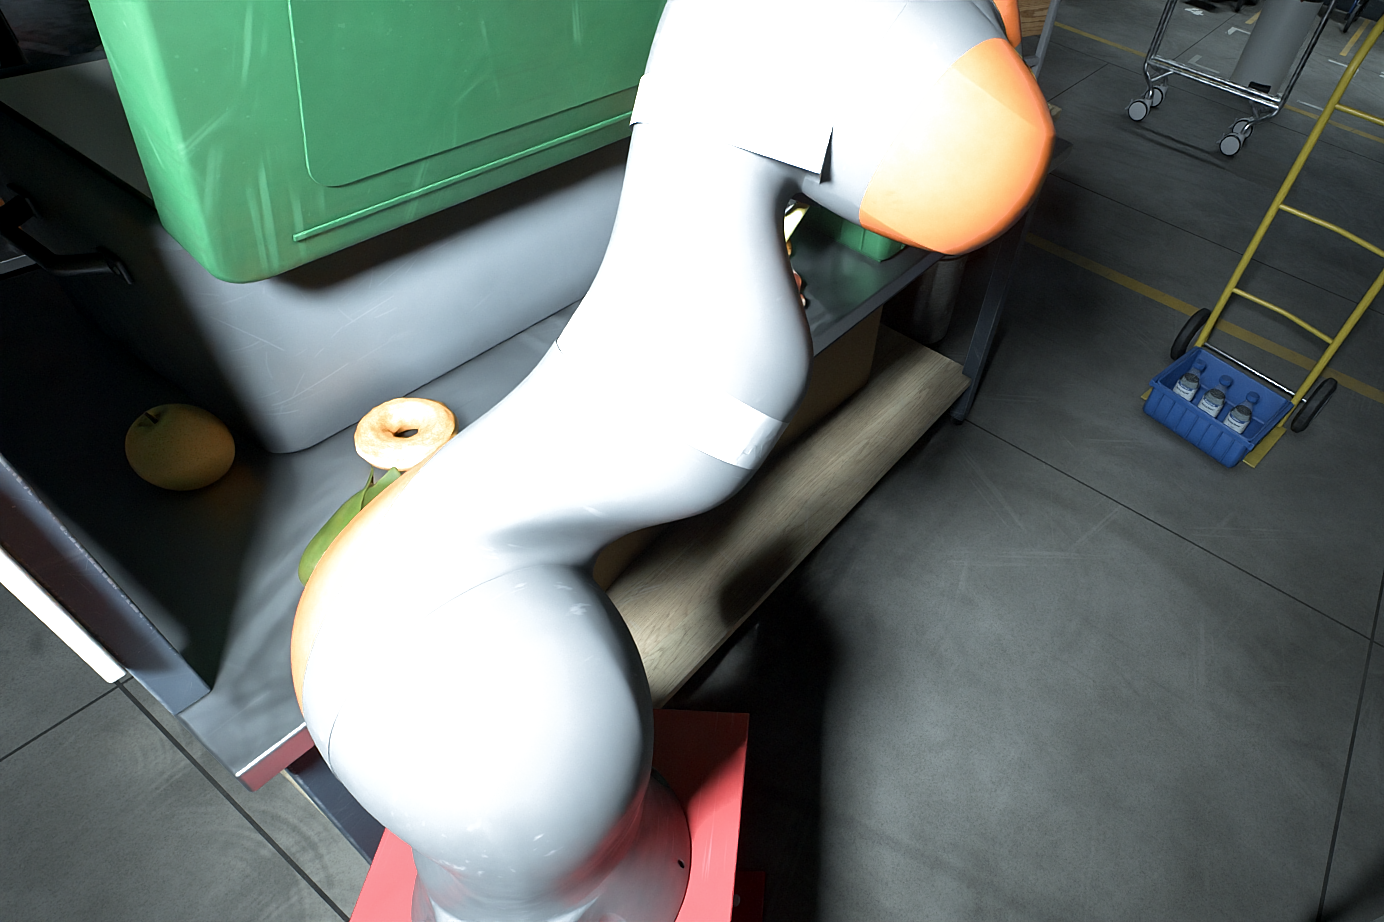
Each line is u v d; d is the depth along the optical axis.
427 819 0.404
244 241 0.632
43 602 0.508
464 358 0.993
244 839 1.349
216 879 1.303
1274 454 2.505
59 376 0.888
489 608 0.427
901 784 1.589
